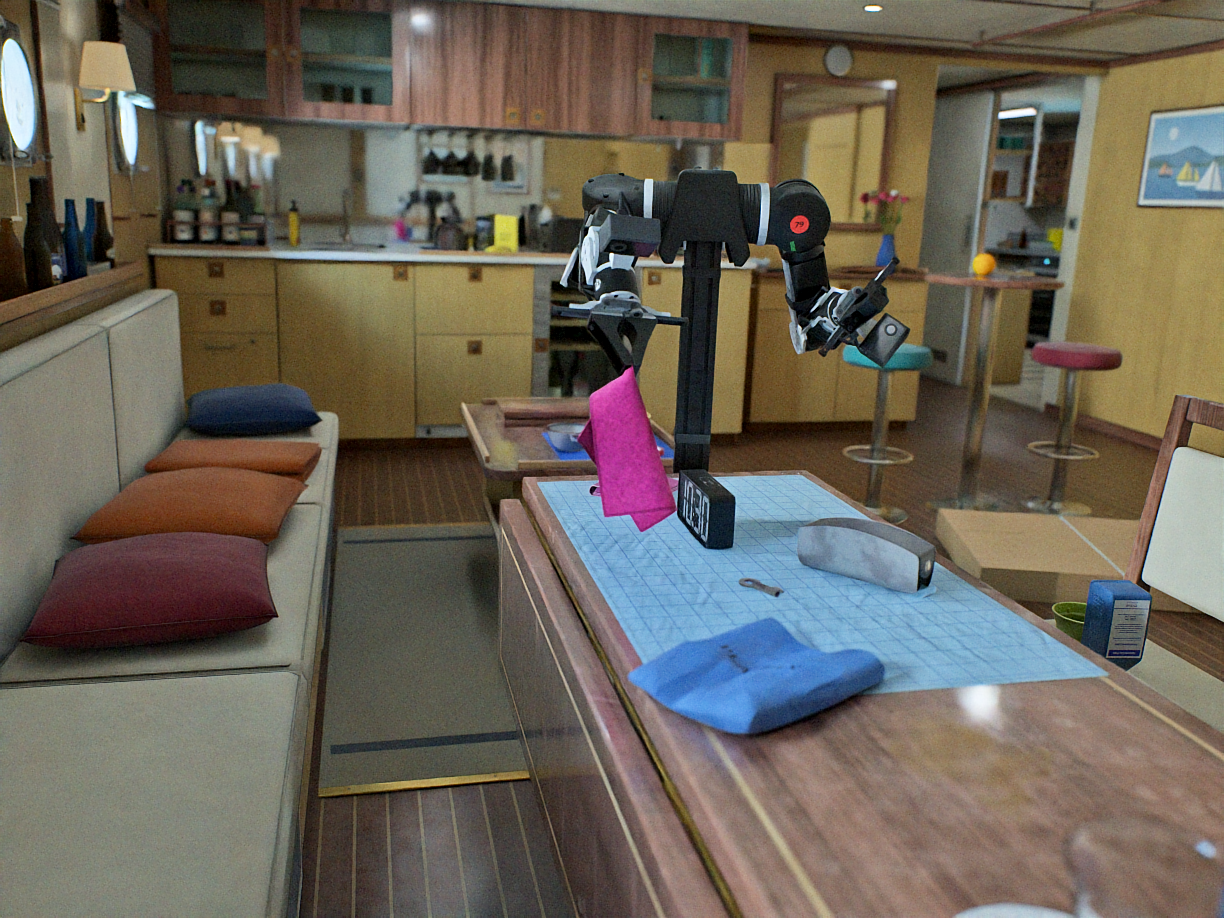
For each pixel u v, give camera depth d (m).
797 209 1.695
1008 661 1.062
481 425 3.207
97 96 3.608
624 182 1.729
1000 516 3.848
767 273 5.333
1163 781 0.847
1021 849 0.749
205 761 1.396
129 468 2.698
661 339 5.057
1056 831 0.772
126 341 2.693
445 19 4.740
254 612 1.733
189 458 2.699
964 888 0.703
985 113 6.951
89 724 1.480
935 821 0.780
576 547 1.365
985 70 6.430
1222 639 3.050
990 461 5.155
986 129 6.946
